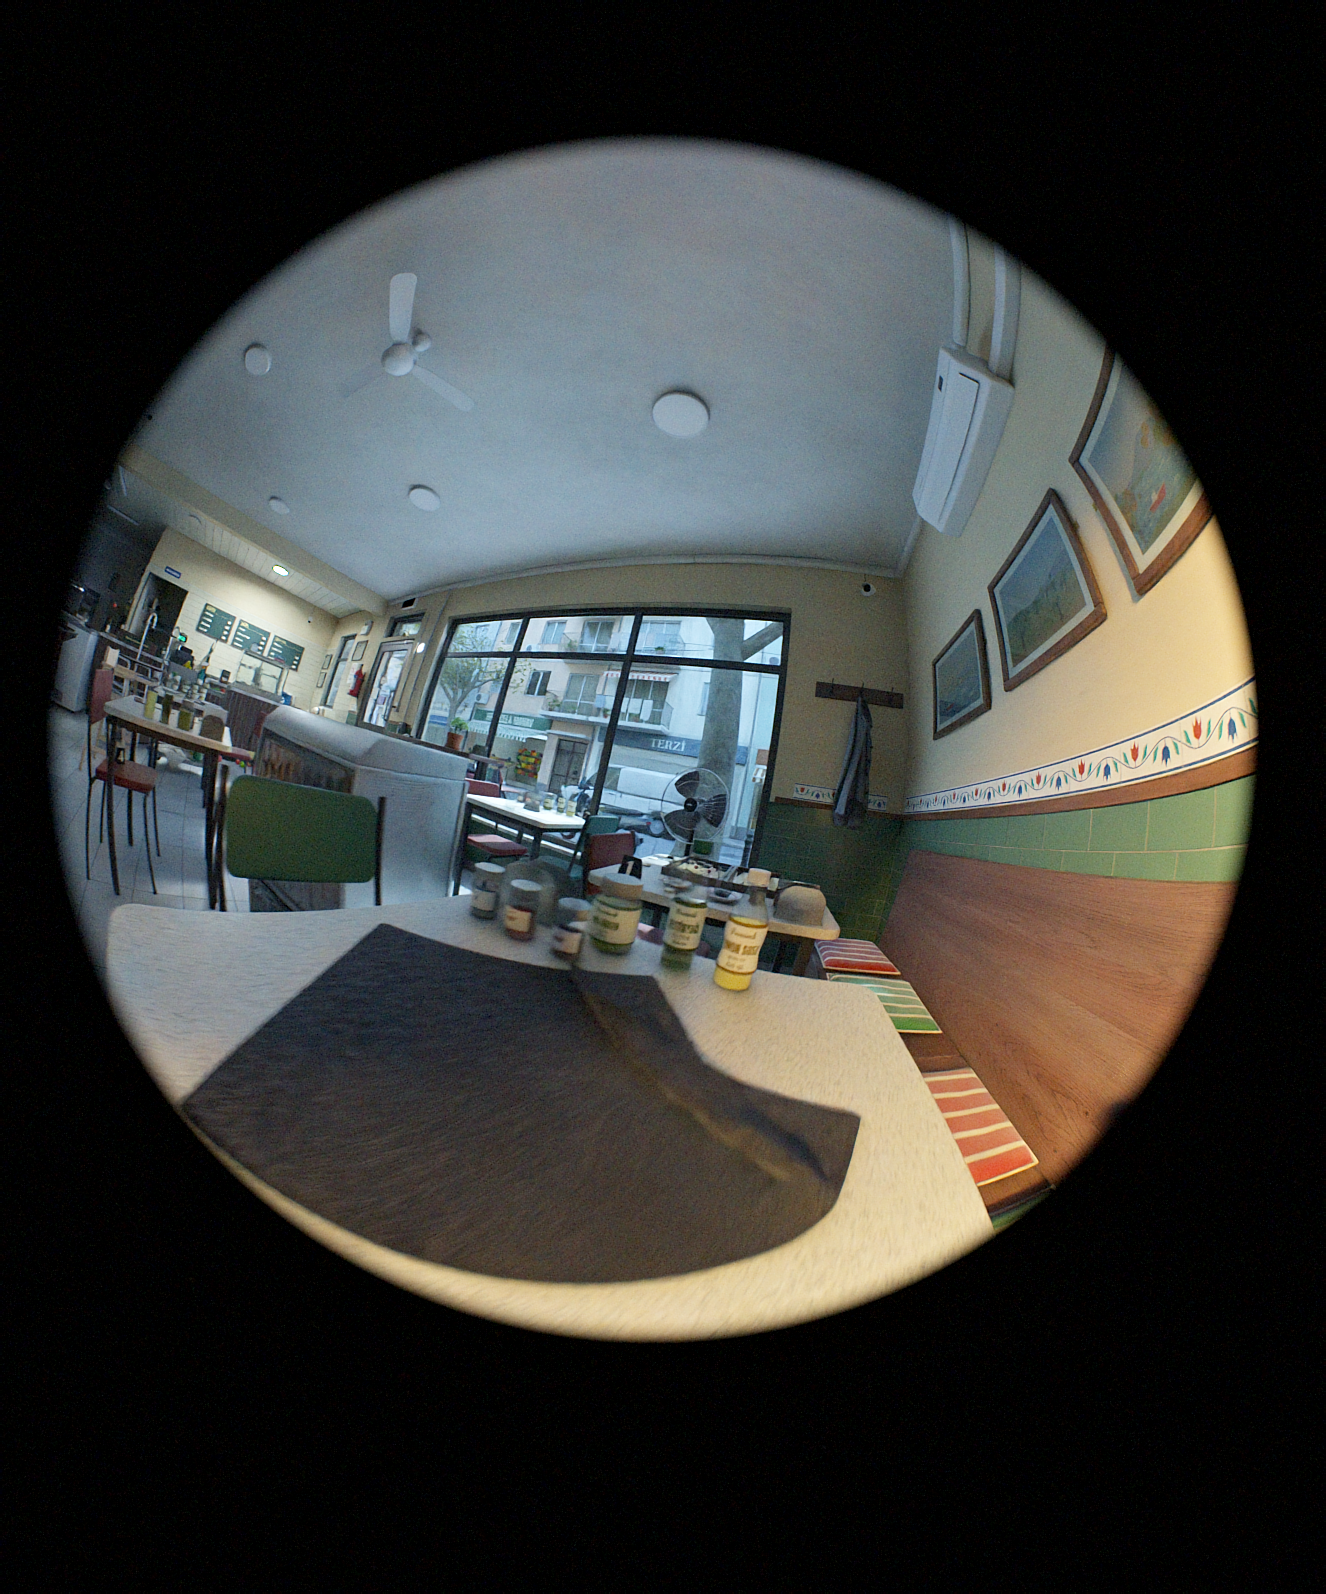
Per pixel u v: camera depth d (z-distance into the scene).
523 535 2.687
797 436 1.345
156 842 0.451
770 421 1.302
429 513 2.376
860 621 2.134
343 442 1.362
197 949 0.086
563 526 2.525
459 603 3.572
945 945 0.811
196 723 0.699
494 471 1.923
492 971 0.329
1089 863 0.340
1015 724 0.768
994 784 0.860
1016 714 0.764
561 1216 0.060
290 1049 0.087
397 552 2.998
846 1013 0.336
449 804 1.226
